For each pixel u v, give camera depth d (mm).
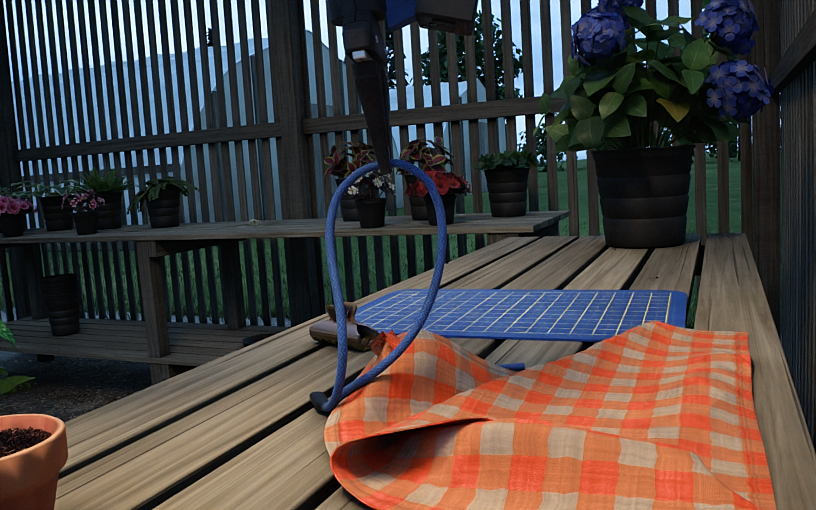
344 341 551
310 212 3402
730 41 1407
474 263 1459
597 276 1209
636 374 646
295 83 3290
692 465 403
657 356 699
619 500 390
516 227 2243
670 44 1628
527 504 404
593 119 1411
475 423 446
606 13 1409
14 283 4202
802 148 1883
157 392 691
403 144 3198
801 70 1777
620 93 1445
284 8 3241
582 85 1505
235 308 3382
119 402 665
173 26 3608
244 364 778
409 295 1123
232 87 3515
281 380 709
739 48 1411
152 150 3765
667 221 1506
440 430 470
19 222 3300
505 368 663
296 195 3345
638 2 1475
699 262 1664
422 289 1171
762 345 724
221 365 779
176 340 3219
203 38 3545
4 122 4077
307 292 3392
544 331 833
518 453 421
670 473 400
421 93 3133
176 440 559
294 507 437
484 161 2628
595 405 572
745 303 926
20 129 4141
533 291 1092
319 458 508
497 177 2601
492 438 430
